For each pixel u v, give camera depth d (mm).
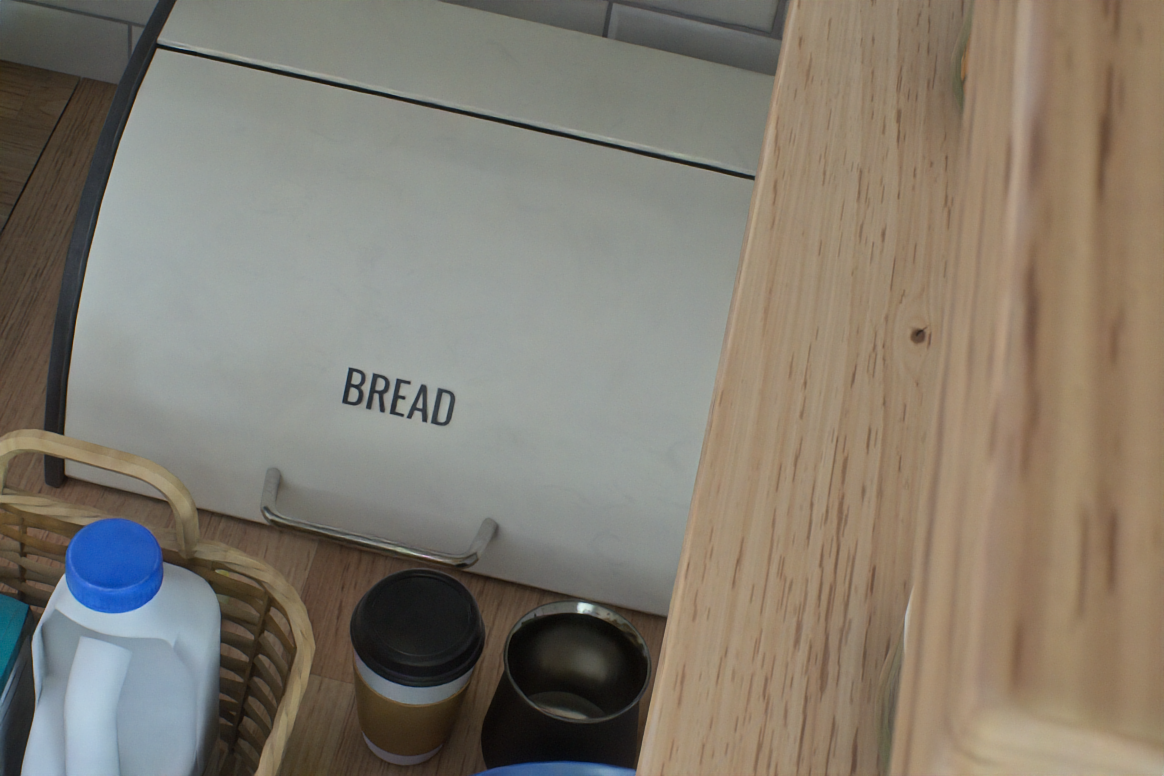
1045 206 142
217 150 1239
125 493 1295
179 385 1239
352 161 1242
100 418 1255
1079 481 127
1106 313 136
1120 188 144
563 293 1225
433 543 1270
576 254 1230
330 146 1245
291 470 1254
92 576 959
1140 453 129
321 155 1242
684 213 1244
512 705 1141
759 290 615
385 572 1283
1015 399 131
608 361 1222
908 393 598
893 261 629
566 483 1236
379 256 1226
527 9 1407
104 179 1230
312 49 1281
